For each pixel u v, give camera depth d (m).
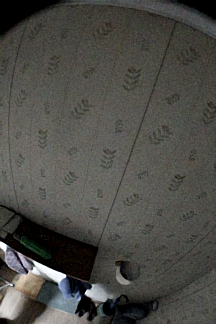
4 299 0.960
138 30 0.231
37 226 0.608
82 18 0.217
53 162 0.454
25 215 0.639
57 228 0.639
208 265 0.688
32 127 0.398
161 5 0.166
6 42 0.238
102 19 0.219
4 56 0.268
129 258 0.689
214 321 0.428
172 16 0.188
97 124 0.375
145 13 0.198
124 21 0.219
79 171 0.457
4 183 0.550
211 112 0.311
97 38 0.252
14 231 0.548
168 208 0.486
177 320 0.709
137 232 0.569
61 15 0.207
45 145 0.425
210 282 0.673
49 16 0.205
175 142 0.371
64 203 0.541
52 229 0.652
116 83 0.314
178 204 0.472
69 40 0.256
